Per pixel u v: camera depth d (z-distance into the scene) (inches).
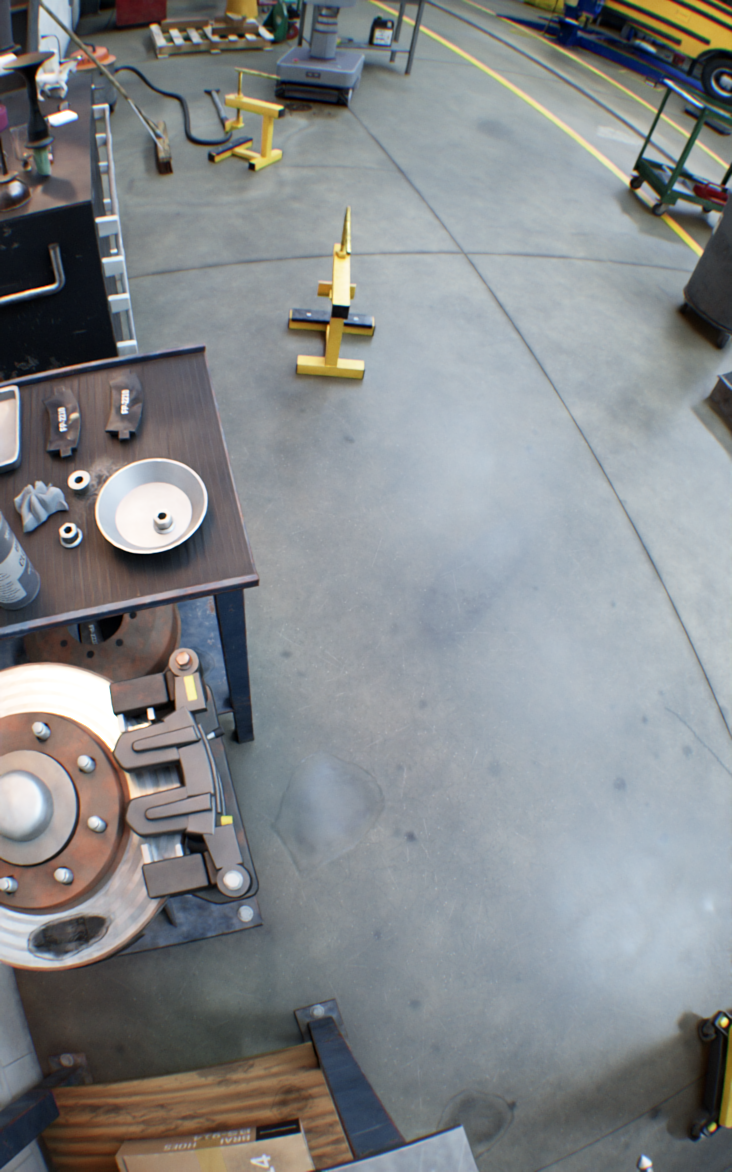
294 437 75.98
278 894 52.60
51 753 23.22
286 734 59.48
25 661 47.58
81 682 25.66
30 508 30.14
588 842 58.32
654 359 96.35
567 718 64.20
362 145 120.17
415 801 58.22
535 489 77.78
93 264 37.98
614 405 88.32
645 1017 50.26
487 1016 49.48
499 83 166.58
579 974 52.04
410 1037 47.94
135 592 29.81
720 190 129.65
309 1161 32.52
